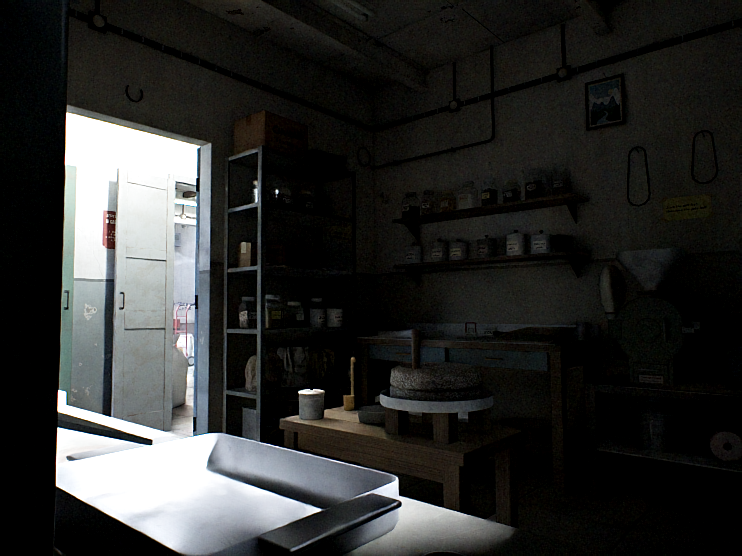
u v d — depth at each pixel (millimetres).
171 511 353
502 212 3781
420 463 1731
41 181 181
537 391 3604
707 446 2843
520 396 3681
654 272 2774
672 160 3136
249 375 3328
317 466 378
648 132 3226
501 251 3819
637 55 3278
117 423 646
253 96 3685
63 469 367
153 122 3126
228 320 3450
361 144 4520
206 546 300
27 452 174
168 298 4510
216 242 3409
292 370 3490
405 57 4051
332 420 2104
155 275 4426
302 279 3948
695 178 3055
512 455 1880
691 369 2968
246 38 3663
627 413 3235
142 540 248
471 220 3988
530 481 3114
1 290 170
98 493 382
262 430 3141
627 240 3277
